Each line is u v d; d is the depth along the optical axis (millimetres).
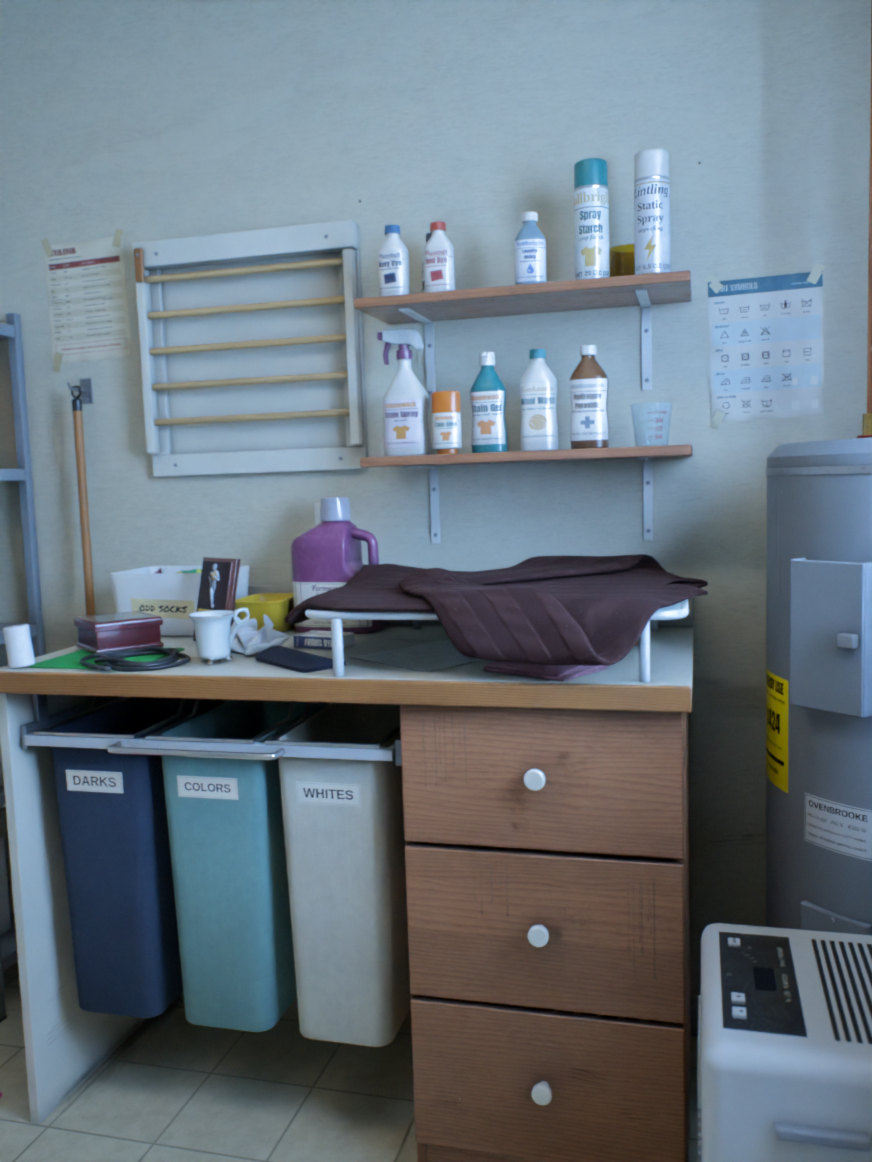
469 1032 1683
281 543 2318
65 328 2402
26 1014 1924
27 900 1914
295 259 2227
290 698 1674
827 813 1578
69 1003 2039
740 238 1989
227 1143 1872
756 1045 1158
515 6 2053
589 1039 1628
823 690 1528
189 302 2305
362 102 2157
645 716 1548
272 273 2245
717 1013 1230
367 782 1735
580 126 2045
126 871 1887
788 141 1947
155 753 1763
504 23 2062
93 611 2409
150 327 2308
